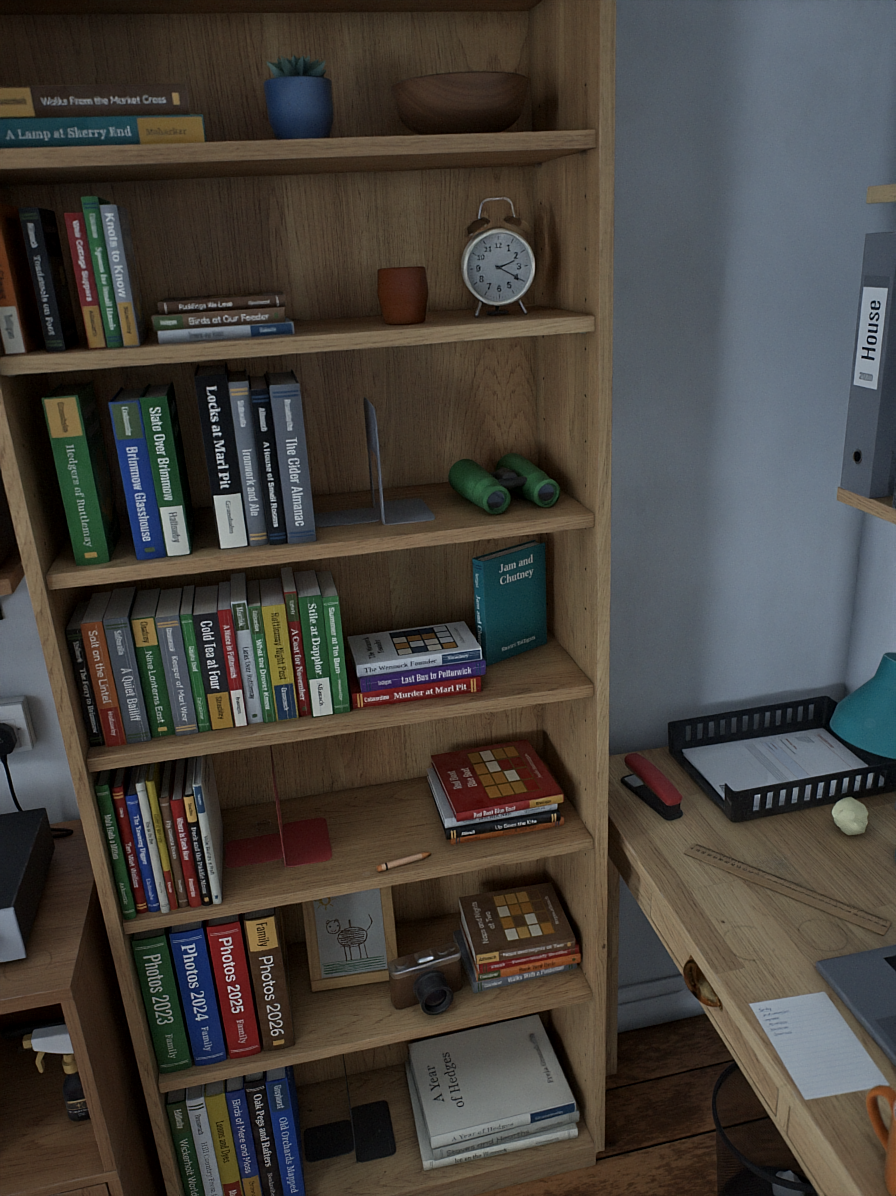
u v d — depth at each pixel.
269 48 1.282
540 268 1.433
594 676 1.424
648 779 1.630
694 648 1.815
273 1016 1.534
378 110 1.337
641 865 1.495
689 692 1.848
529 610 1.534
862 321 1.323
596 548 1.344
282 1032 1.550
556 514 1.337
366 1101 1.881
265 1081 1.577
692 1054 2.045
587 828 1.558
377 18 1.298
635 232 1.516
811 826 1.565
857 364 1.346
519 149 1.143
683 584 1.761
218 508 1.240
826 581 1.829
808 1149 1.133
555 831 1.554
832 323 1.646
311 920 1.654
